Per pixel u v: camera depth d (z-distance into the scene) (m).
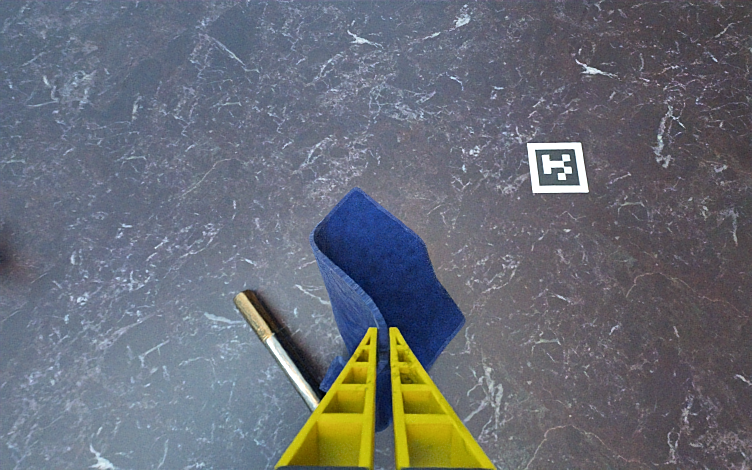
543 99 0.292
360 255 0.262
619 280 0.252
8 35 0.341
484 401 0.236
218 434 0.240
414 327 0.247
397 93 0.301
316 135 0.295
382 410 0.232
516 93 0.295
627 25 0.306
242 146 0.296
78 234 0.283
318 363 0.248
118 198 0.290
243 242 0.274
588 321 0.246
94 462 0.240
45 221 0.288
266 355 0.252
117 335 0.261
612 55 0.299
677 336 0.240
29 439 0.246
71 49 0.332
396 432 0.071
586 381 0.236
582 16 0.311
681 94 0.287
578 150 0.279
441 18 0.319
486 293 0.254
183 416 0.244
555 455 0.226
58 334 0.263
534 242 0.262
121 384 0.252
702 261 0.252
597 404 0.232
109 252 0.278
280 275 0.266
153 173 0.294
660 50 0.298
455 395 0.238
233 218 0.280
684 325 0.242
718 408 0.228
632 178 0.271
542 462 0.226
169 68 0.320
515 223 0.267
